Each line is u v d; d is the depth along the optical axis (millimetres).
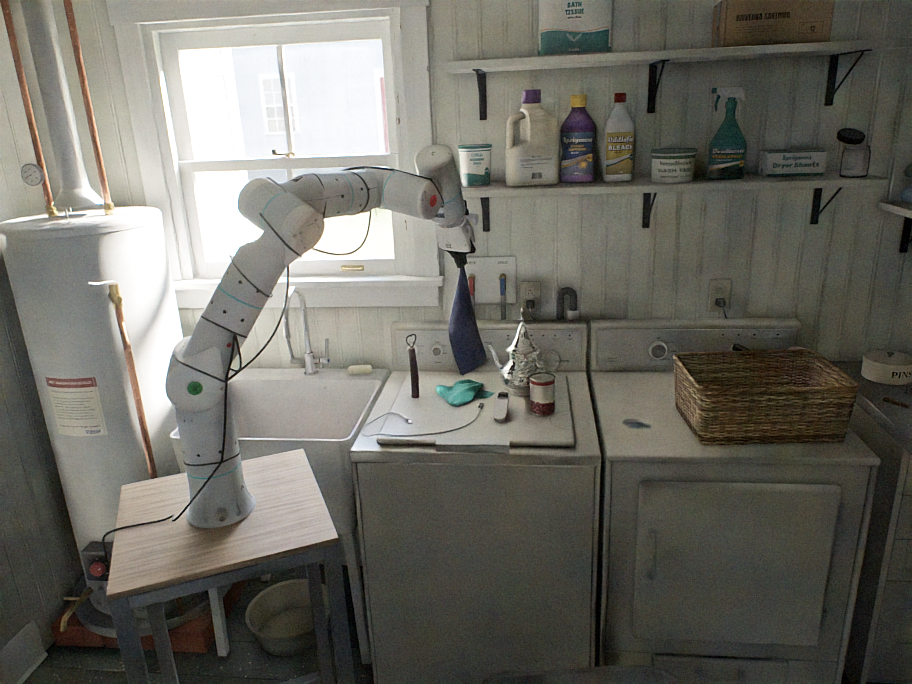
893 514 1969
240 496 1639
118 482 2306
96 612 2566
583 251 2408
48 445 2541
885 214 2258
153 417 2313
